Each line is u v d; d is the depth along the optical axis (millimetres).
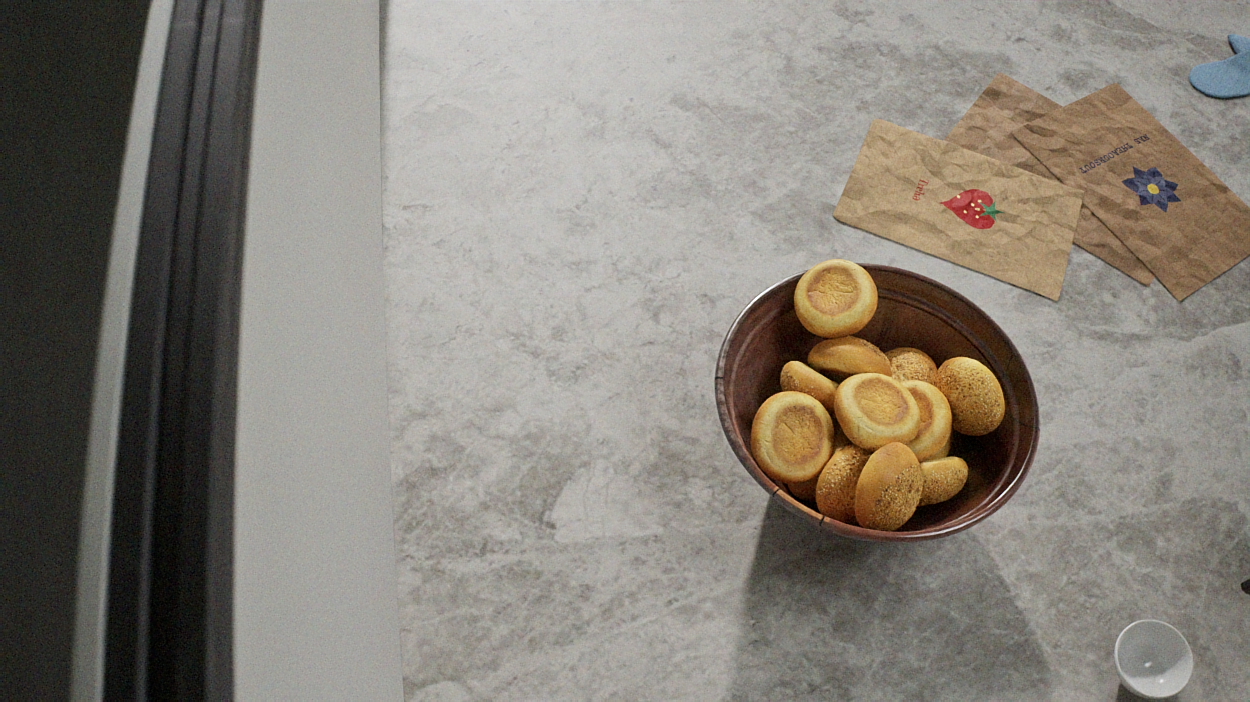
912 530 1092
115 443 241
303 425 549
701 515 1178
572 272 1328
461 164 1404
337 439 698
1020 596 1147
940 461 1105
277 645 419
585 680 1080
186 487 236
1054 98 1534
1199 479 1230
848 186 1419
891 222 1394
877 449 1086
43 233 754
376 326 1134
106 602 222
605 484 1190
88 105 870
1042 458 1234
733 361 1142
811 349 1216
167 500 239
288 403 506
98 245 886
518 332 1281
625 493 1186
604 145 1433
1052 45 1593
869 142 1460
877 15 1597
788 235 1375
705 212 1386
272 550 430
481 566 1135
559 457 1203
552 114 1456
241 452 386
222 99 294
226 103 293
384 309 1287
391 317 1282
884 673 1098
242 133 297
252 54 322
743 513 1182
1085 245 1396
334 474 665
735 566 1150
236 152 287
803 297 1157
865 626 1123
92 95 881
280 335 496
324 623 558
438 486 1178
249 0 316
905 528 1114
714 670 1092
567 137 1437
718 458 1213
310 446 569
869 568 1156
